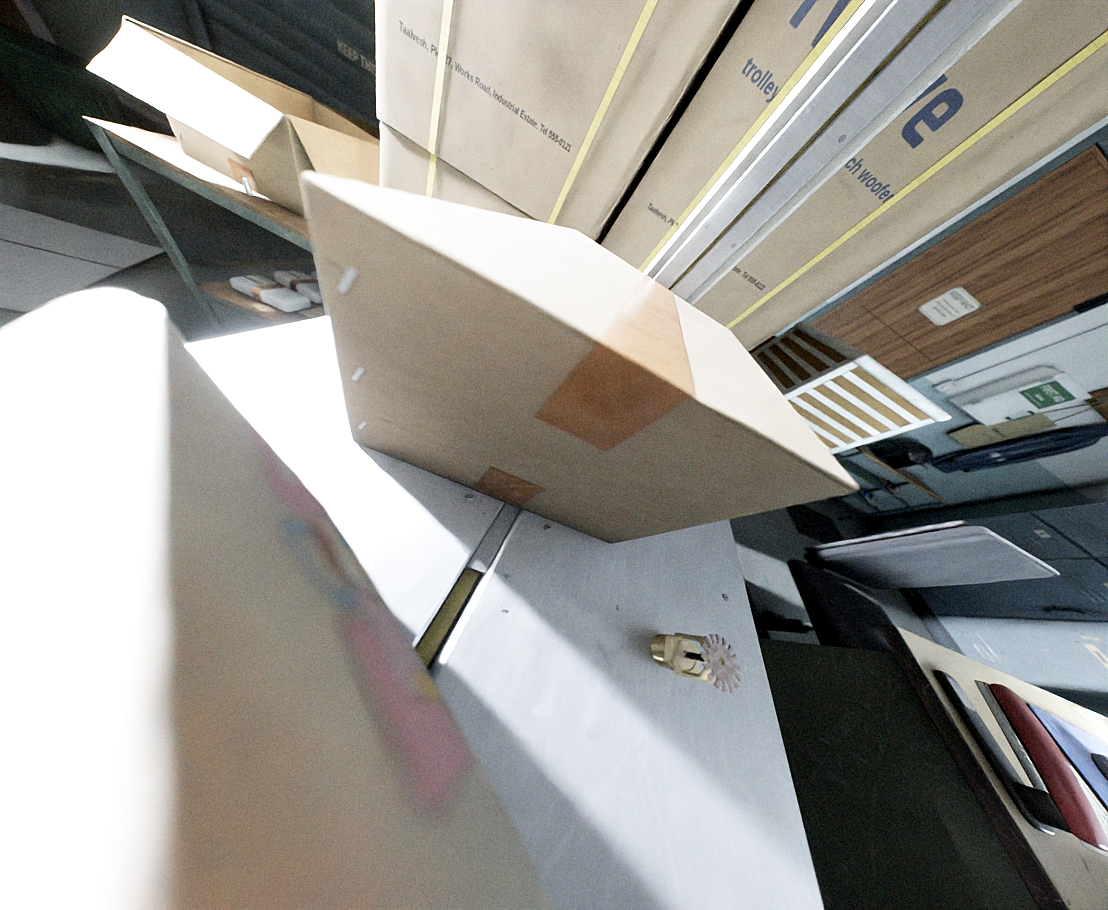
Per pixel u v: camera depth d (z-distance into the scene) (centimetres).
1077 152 95.3
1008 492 216.0
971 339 144.2
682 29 34.8
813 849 35.8
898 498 213.4
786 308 56.1
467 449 18.4
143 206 64.3
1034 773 28.9
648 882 13.7
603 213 51.0
